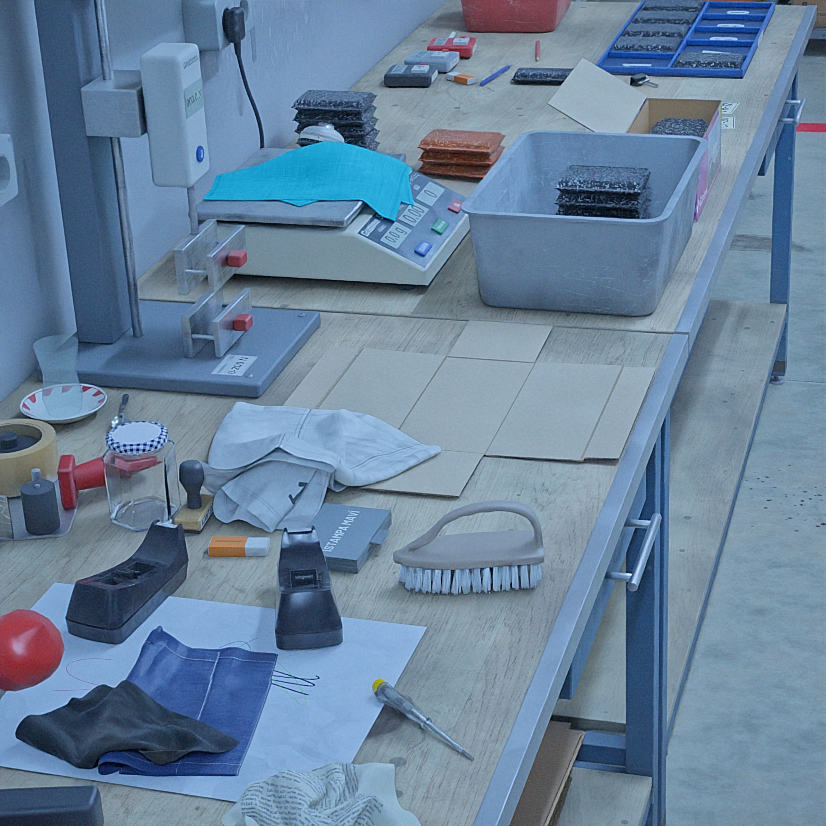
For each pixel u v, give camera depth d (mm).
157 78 2295
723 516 3381
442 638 1826
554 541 1988
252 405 2303
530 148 2819
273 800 1555
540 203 2852
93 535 2047
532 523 1891
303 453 2039
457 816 1576
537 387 2331
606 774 2709
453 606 1879
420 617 1863
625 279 2499
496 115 3400
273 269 2681
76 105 2340
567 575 1923
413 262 2623
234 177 2776
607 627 3064
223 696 1746
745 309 4239
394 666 1783
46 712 1740
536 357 2414
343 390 2345
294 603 1800
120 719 1685
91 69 2350
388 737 1682
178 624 1869
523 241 2514
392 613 1872
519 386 2339
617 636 3038
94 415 2325
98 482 2108
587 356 2417
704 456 3596
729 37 3796
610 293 2516
